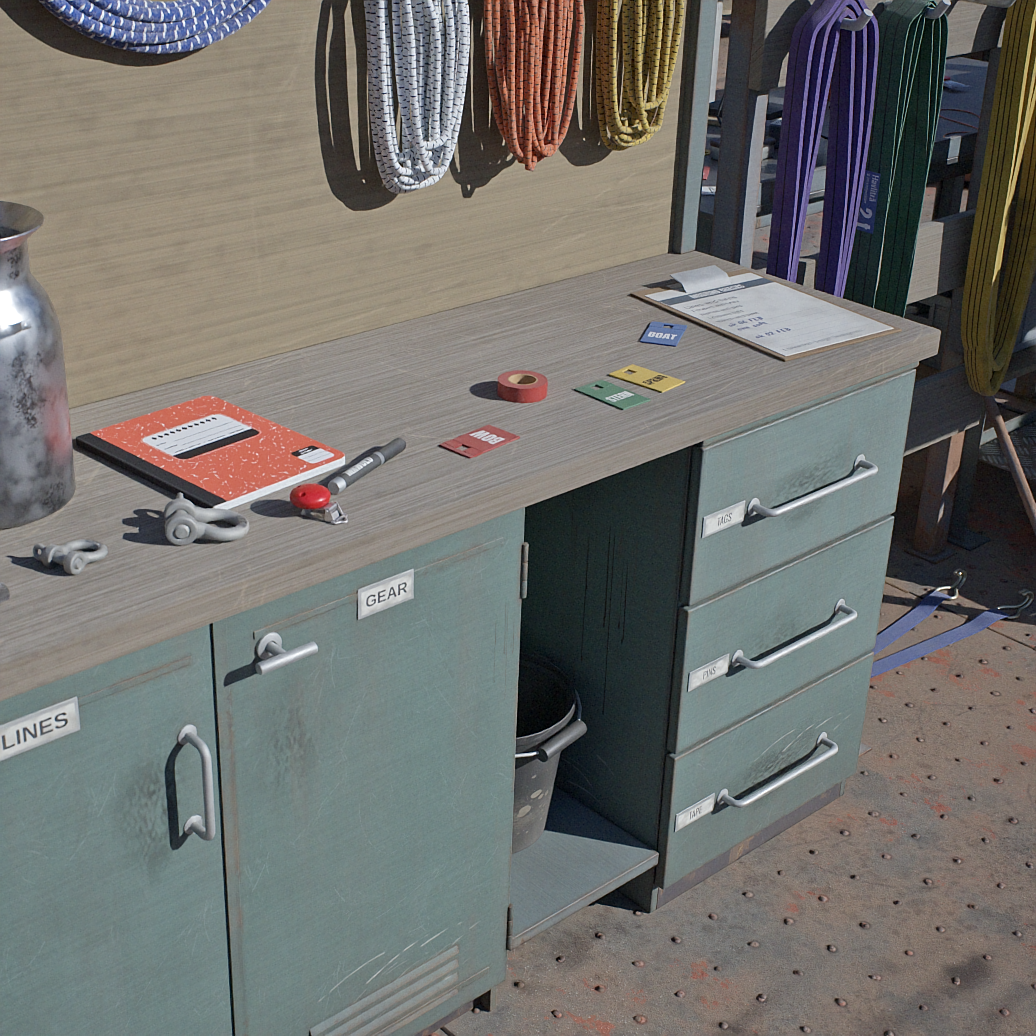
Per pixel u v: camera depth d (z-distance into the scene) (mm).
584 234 2456
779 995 2269
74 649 1493
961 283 3107
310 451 1850
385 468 1839
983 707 2947
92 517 1707
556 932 2370
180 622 1566
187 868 1716
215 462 1815
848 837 2594
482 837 2041
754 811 2477
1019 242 3092
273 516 1723
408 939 2011
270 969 1859
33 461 1656
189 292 2018
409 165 2120
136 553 1639
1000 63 2877
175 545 1657
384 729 1848
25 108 1792
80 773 1576
